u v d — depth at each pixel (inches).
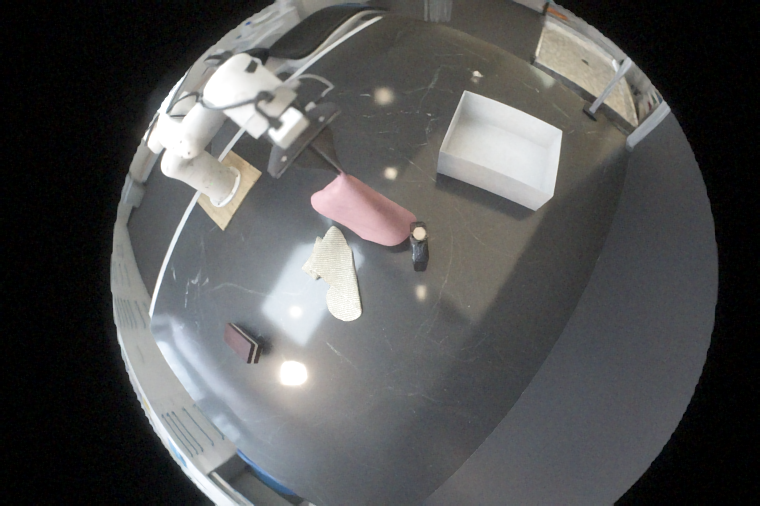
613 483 6.82
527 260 26.26
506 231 26.55
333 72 28.99
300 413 24.95
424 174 27.20
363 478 24.12
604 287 22.04
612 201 26.85
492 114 25.78
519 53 69.96
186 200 65.78
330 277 25.61
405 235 23.51
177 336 25.75
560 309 25.74
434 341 25.62
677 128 11.90
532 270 26.16
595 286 23.90
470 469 22.19
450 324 25.76
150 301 61.48
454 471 24.14
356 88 28.54
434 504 21.34
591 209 26.75
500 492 15.47
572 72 38.90
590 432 12.54
